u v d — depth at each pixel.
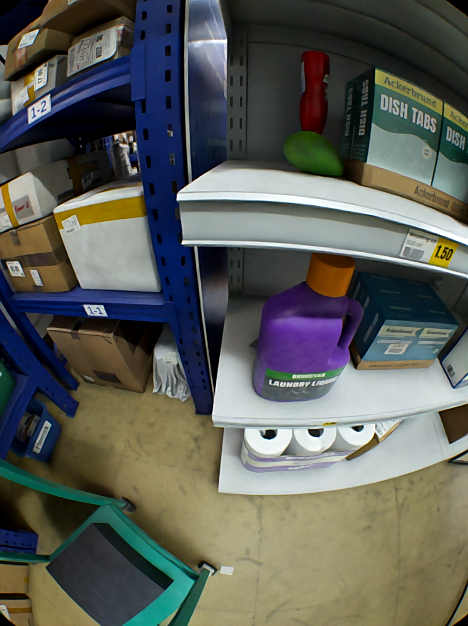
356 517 0.560
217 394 0.425
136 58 0.172
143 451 0.793
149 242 0.466
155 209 0.405
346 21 0.113
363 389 0.420
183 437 0.855
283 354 0.309
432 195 0.207
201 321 0.578
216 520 0.602
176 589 0.283
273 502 0.654
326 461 0.510
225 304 1.107
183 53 0.189
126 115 0.637
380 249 0.155
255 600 0.341
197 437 0.859
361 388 0.423
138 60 0.176
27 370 0.612
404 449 0.606
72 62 0.144
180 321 0.557
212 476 0.736
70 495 0.324
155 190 0.343
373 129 0.179
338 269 0.231
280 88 0.299
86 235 0.456
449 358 0.413
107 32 0.116
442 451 0.551
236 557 0.489
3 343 0.500
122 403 0.954
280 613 0.282
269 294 0.663
